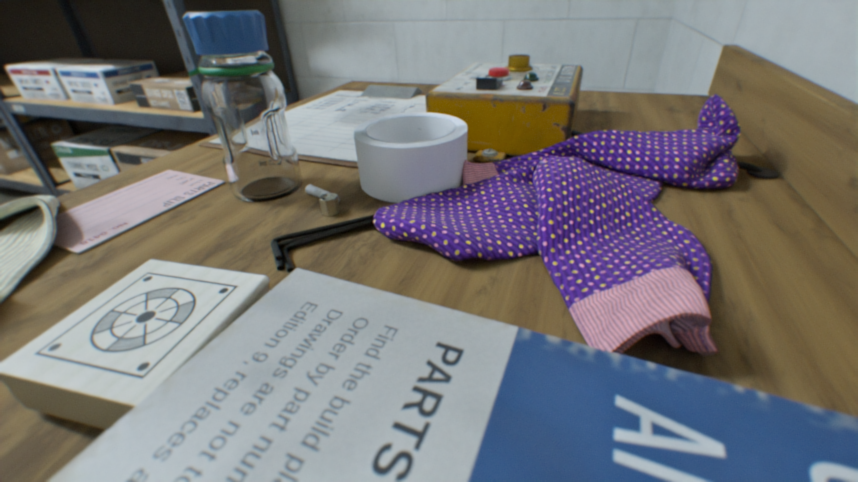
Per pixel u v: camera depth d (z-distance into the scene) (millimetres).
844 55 337
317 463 109
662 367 132
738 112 466
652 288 185
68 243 288
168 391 131
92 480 107
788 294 220
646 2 1149
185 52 1220
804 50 402
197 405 126
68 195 365
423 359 138
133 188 368
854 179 257
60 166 2169
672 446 110
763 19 514
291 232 295
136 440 116
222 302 185
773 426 114
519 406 122
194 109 1395
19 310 231
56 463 153
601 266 231
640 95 608
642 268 210
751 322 203
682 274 191
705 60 746
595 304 200
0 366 157
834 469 103
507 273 245
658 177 334
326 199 307
